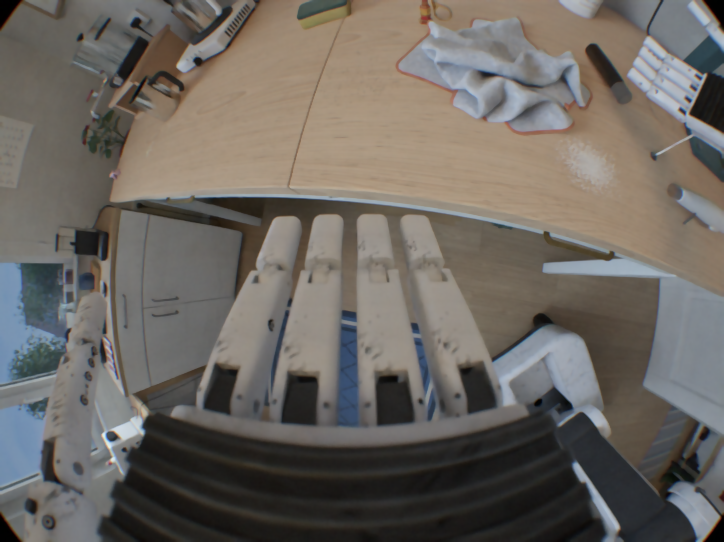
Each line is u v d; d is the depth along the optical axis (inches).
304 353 1.99
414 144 8.57
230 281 49.71
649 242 5.38
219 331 47.62
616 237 6.13
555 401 27.86
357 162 9.22
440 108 8.21
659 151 4.50
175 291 34.59
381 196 9.52
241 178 10.93
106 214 22.41
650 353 25.78
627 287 29.53
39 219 12.54
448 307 2.46
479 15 7.11
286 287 3.02
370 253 3.22
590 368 21.40
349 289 46.53
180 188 12.68
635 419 25.16
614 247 6.53
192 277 38.42
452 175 8.22
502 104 7.00
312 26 9.88
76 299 21.78
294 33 10.35
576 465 10.62
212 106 12.11
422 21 7.95
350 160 9.30
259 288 2.67
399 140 8.73
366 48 9.02
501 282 38.77
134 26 8.25
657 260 5.21
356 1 9.12
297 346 2.05
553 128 6.68
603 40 4.46
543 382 28.79
